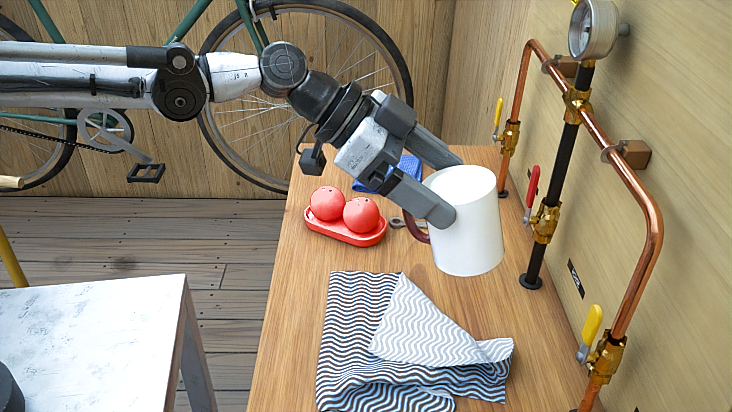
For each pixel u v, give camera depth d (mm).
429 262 890
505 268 882
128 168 2297
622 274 632
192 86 489
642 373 585
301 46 2000
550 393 696
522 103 1027
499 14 1308
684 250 513
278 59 527
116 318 818
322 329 772
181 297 856
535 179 736
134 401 706
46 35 1968
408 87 1687
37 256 2067
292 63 531
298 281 848
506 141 974
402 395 687
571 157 788
